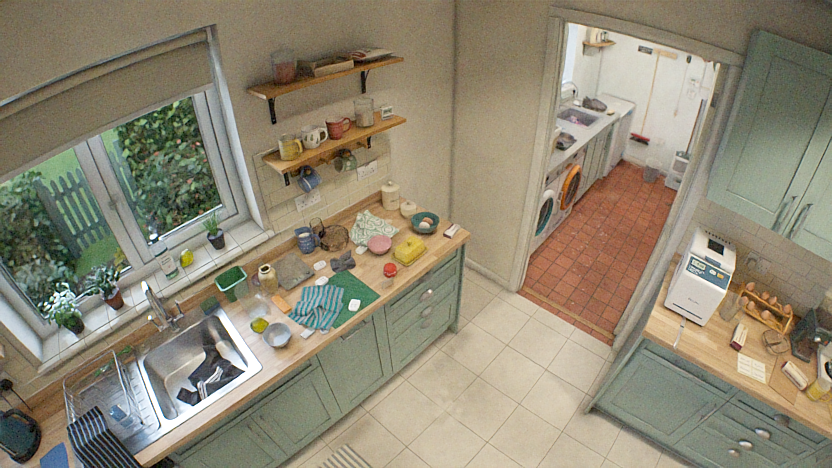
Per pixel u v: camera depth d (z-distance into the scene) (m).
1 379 0.788
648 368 1.497
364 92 1.808
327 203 1.940
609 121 3.438
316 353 1.460
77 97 0.874
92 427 0.852
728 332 1.306
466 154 2.535
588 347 2.350
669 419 1.498
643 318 1.746
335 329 1.454
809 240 0.921
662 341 1.337
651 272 1.922
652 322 1.416
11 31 0.569
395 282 1.676
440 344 2.441
